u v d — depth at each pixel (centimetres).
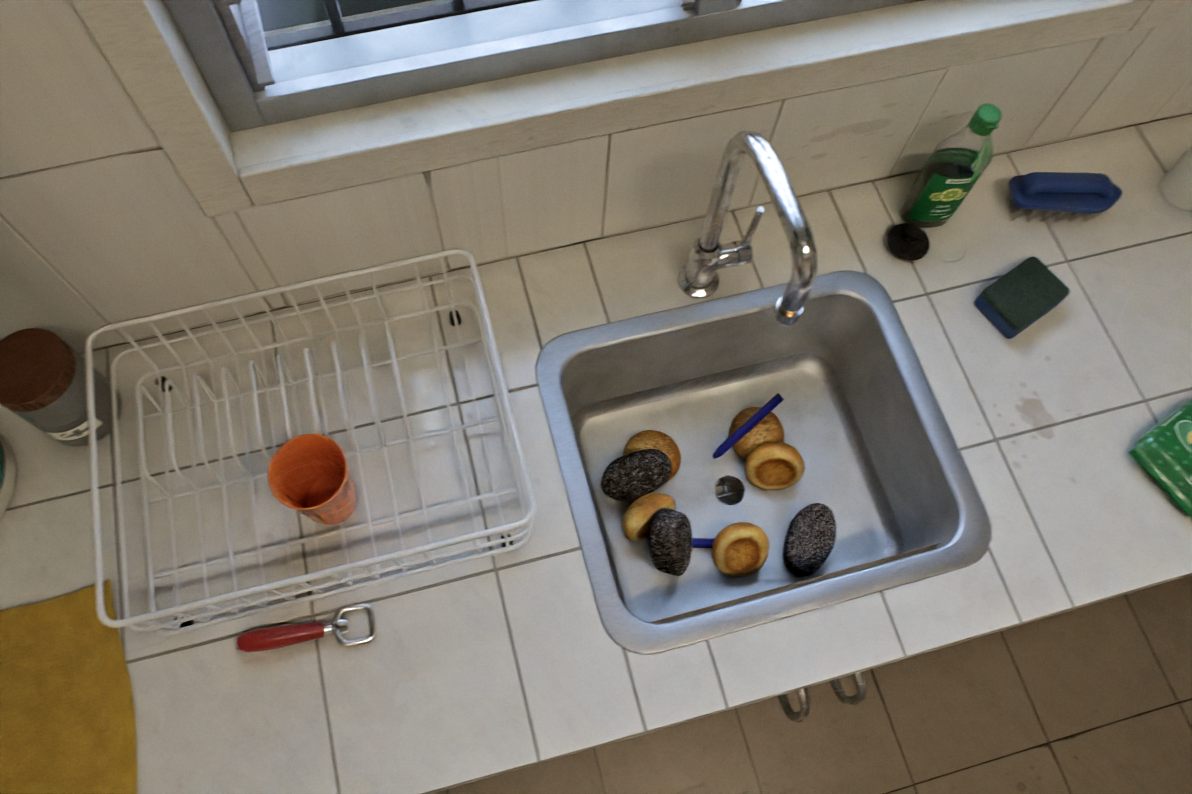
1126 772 167.9
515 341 102.7
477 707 86.6
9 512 93.8
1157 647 177.3
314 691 87.0
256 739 85.1
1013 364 102.2
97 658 87.5
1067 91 105.3
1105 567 92.7
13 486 94.1
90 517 93.7
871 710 172.1
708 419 117.2
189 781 83.5
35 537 92.8
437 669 88.0
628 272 106.5
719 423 117.0
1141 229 110.0
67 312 94.1
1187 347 103.3
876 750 169.1
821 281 106.1
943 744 169.7
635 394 116.6
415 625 89.7
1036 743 169.8
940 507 99.3
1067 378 101.5
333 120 83.9
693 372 116.4
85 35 64.4
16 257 84.2
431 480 95.8
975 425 99.1
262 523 93.7
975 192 111.9
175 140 74.7
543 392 99.9
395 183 89.1
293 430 98.0
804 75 88.5
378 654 88.5
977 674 175.0
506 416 90.8
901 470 106.5
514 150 87.7
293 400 96.9
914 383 100.9
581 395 113.3
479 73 84.6
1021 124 109.4
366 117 84.1
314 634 87.5
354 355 101.7
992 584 91.9
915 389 100.6
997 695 173.4
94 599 89.8
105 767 83.5
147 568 89.2
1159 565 92.8
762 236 108.8
